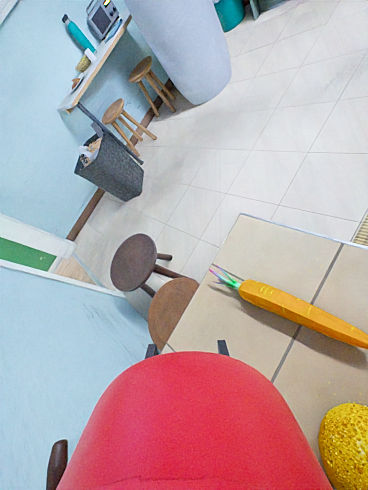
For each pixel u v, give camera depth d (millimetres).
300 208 1039
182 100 2184
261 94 1538
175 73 1715
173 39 1501
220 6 2032
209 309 334
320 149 1107
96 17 1746
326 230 935
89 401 550
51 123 1842
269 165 1246
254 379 75
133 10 1448
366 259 250
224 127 1624
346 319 238
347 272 255
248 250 337
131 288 967
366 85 1113
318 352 240
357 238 858
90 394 572
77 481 52
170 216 1559
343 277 255
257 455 50
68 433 455
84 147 1715
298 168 1133
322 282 264
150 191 1834
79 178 2122
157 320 855
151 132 2286
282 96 1413
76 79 1633
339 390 220
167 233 1501
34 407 466
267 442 54
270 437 55
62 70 1784
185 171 1673
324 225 948
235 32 2124
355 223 886
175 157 1832
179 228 1454
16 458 377
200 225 1359
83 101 1942
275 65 1580
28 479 361
